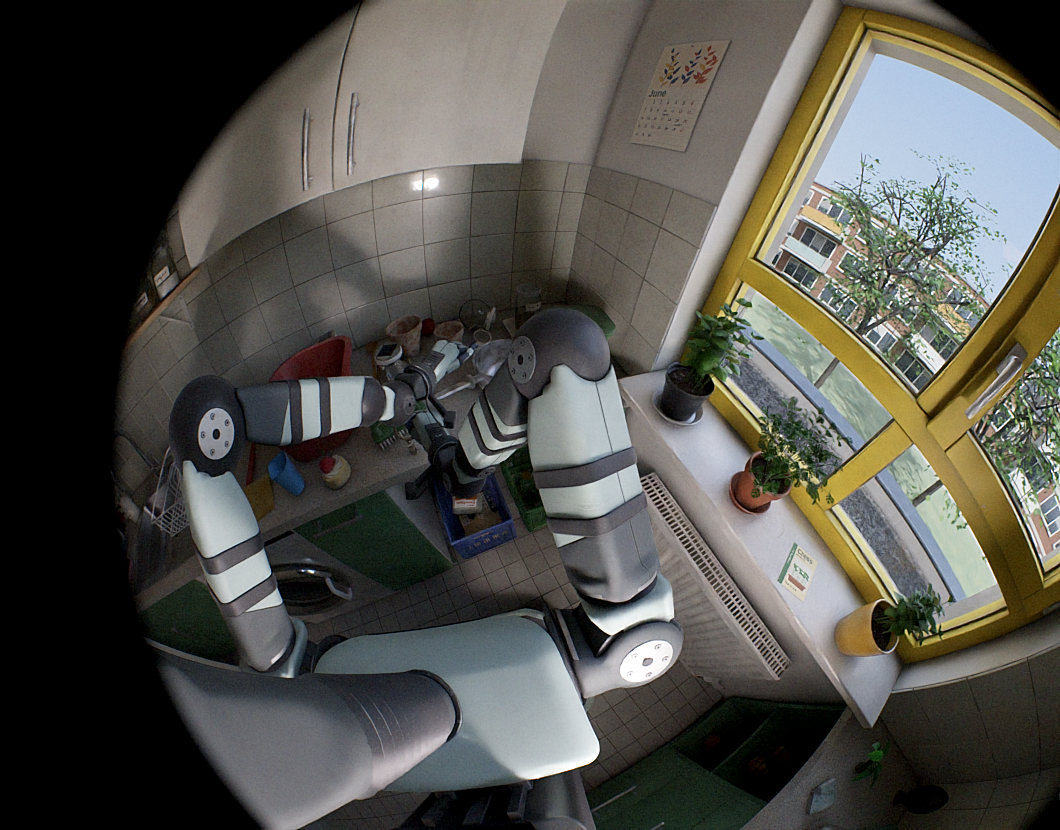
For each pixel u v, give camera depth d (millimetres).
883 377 435
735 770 615
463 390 724
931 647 419
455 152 309
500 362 814
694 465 676
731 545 808
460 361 470
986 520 310
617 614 243
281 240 247
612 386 258
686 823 383
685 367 729
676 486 934
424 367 388
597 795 654
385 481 524
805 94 252
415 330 671
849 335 462
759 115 303
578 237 894
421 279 691
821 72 190
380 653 162
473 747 141
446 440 431
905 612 390
